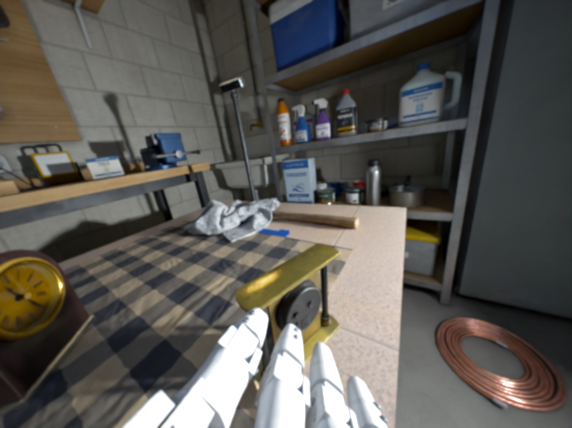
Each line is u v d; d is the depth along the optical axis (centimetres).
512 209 78.4
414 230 107.4
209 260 41.7
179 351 22.6
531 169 72.1
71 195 63.4
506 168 75.5
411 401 67.3
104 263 48.0
